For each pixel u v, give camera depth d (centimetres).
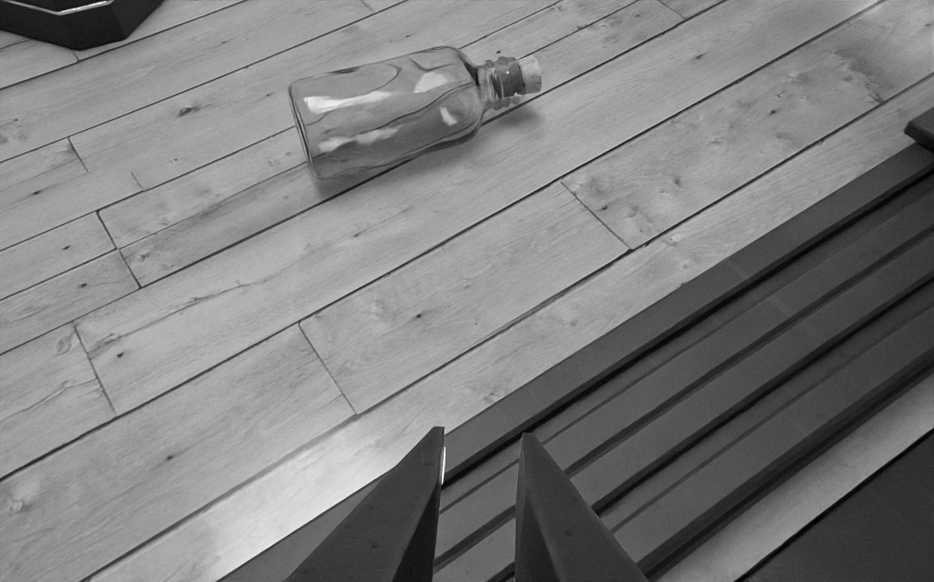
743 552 23.9
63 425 27.0
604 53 37.8
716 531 23.8
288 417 26.9
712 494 21.7
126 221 32.4
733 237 31.0
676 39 38.2
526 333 28.6
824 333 24.7
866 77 36.1
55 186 33.6
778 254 26.5
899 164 28.7
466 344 28.4
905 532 24.5
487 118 35.4
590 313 29.1
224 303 29.8
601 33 38.7
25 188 33.6
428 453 10.4
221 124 35.6
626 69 37.1
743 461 22.3
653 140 34.3
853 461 25.5
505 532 21.3
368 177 33.5
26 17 38.3
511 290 29.8
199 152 34.6
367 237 31.5
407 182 33.3
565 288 29.8
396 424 26.6
